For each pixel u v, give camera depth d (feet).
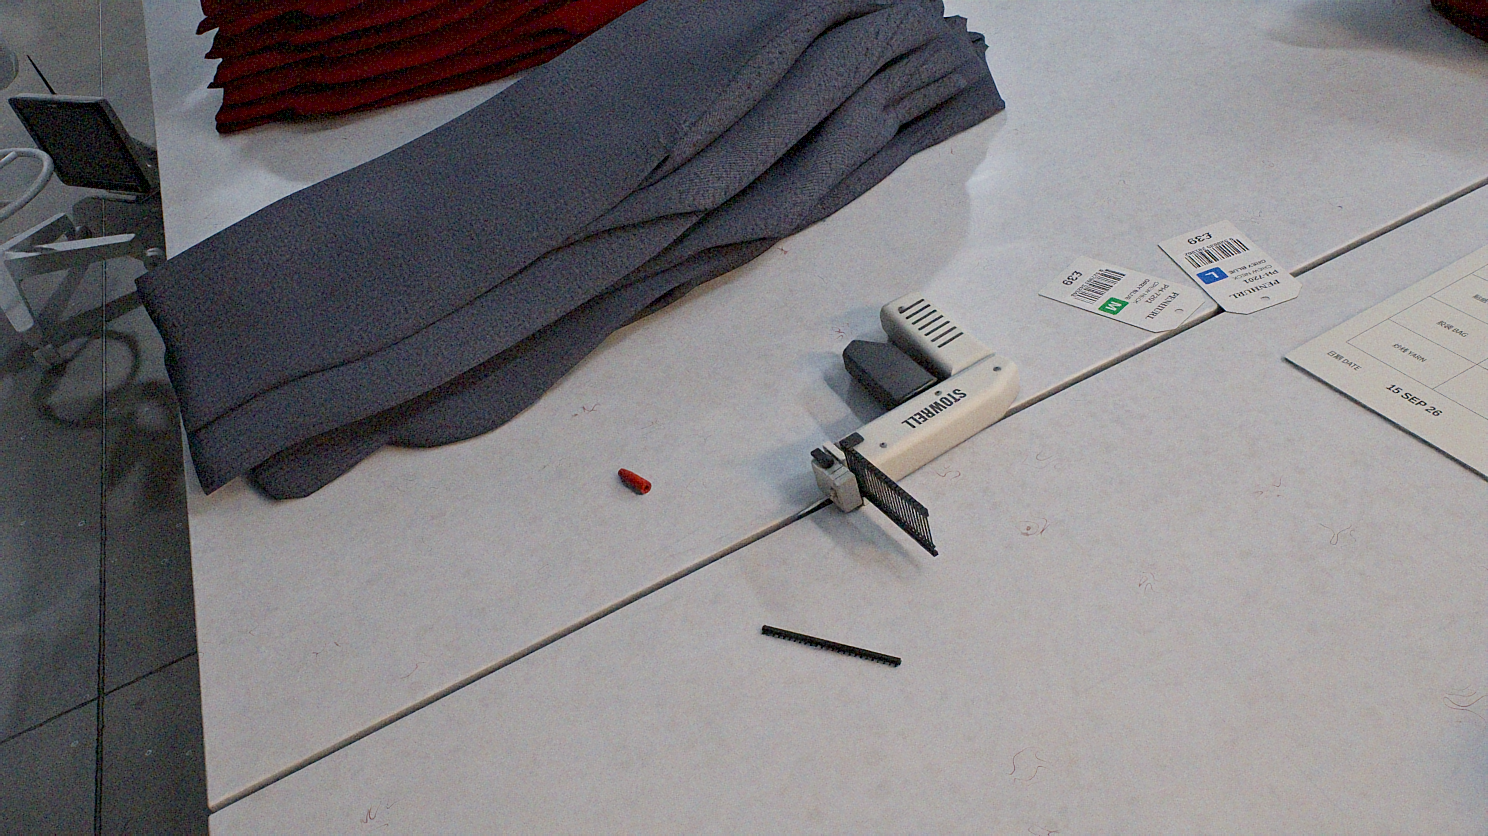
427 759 2.050
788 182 2.817
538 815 1.913
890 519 2.150
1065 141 2.976
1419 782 1.621
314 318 2.845
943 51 3.069
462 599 2.313
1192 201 2.669
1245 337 2.314
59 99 11.274
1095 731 1.782
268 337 2.861
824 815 1.788
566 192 2.798
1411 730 1.675
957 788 1.768
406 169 3.073
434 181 3.020
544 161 2.906
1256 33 3.121
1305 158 2.682
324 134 4.156
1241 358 2.275
